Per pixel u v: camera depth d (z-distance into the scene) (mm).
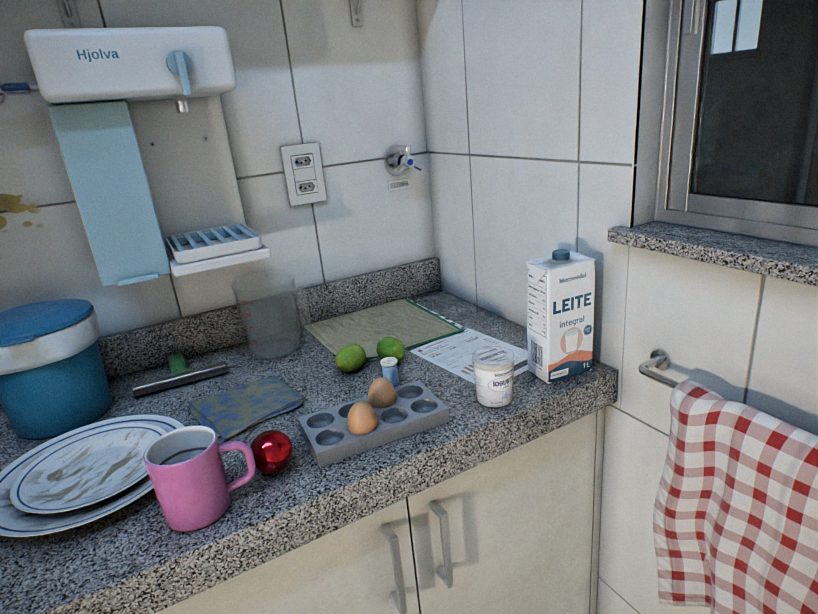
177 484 590
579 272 813
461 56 1041
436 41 1101
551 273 793
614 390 890
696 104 720
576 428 906
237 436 795
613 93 760
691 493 725
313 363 1003
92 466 738
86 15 869
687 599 801
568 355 856
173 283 1047
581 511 980
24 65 848
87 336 839
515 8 884
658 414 833
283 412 840
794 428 601
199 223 1010
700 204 749
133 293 1015
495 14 929
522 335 1040
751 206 689
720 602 726
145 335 1026
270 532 634
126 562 582
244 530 616
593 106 796
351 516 687
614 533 996
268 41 1012
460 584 868
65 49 711
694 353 750
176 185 973
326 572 723
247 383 937
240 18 979
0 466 774
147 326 1035
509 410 798
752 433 631
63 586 559
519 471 864
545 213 944
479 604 906
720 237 702
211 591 643
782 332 637
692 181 758
